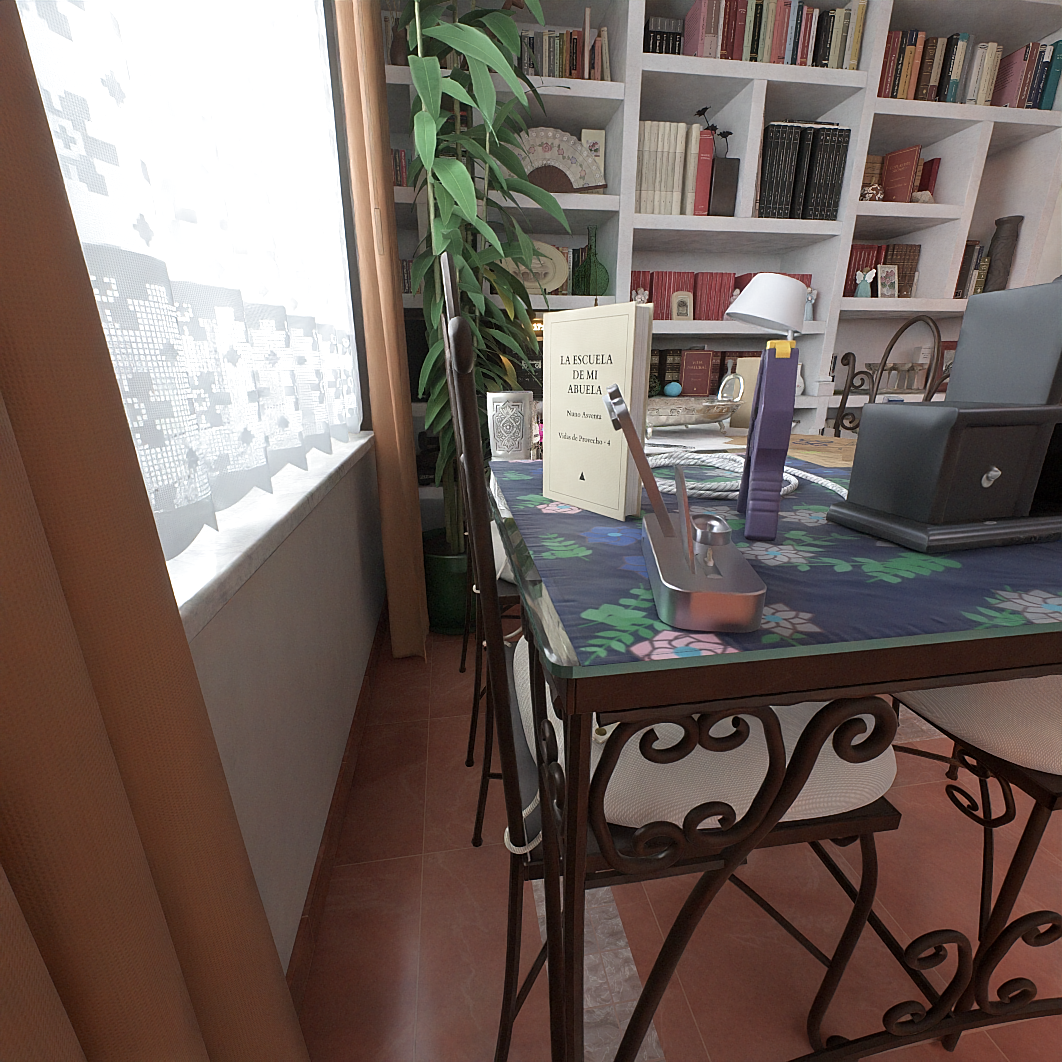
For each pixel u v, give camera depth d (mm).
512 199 1460
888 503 461
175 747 241
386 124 1284
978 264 2068
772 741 335
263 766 683
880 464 466
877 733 352
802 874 934
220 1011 290
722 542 364
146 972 184
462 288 1439
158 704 231
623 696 296
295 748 815
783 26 1692
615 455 501
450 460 1589
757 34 1687
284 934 725
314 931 823
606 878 353
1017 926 493
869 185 1907
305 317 829
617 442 496
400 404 1356
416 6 1102
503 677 440
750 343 2334
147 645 223
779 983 770
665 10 1783
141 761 228
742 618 293
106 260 353
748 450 490
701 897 371
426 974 785
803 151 1824
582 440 535
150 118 454
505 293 1448
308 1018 733
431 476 1932
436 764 1200
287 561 826
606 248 1913
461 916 867
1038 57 1860
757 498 440
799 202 1869
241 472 574
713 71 1674
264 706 697
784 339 2244
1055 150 1930
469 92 1363
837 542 447
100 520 198
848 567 392
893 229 2096
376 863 961
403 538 1502
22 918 124
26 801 143
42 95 313
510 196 1461
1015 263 2085
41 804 146
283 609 794
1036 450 430
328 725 1021
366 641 1488
